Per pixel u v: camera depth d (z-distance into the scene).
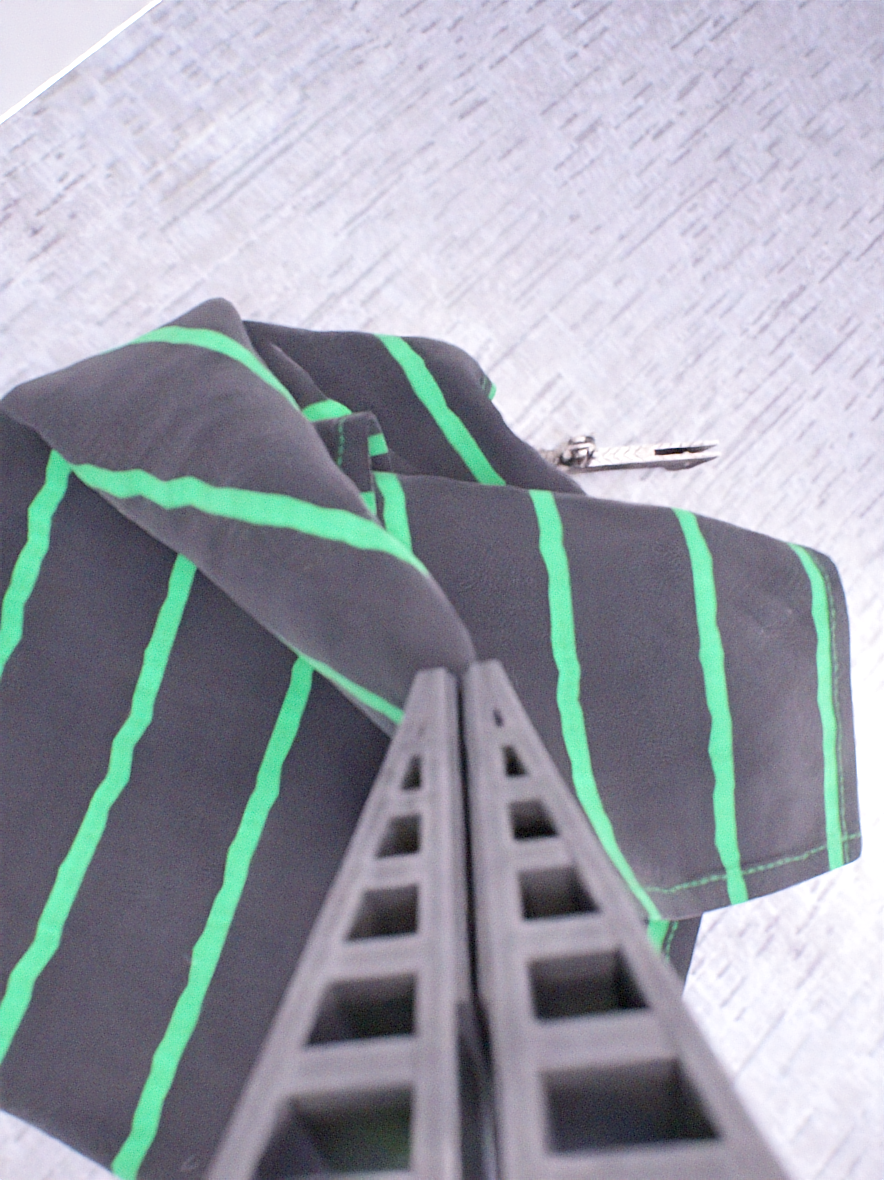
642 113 0.217
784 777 0.178
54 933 0.159
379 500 0.165
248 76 0.205
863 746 0.197
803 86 0.225
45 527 0.171
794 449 0.207
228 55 0.205
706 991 0.183
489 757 0.088
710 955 0.185
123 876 0.164
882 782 0.196
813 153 0.222
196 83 0.203
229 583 0.138
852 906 0.190
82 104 0.199
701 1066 0.055
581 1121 0.062
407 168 0.206
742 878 0.174
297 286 0.198
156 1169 0.153
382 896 0.076
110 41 0.202
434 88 0.211
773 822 0.178
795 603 0.180
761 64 0.224
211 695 0.175
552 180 0.211
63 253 0.192
